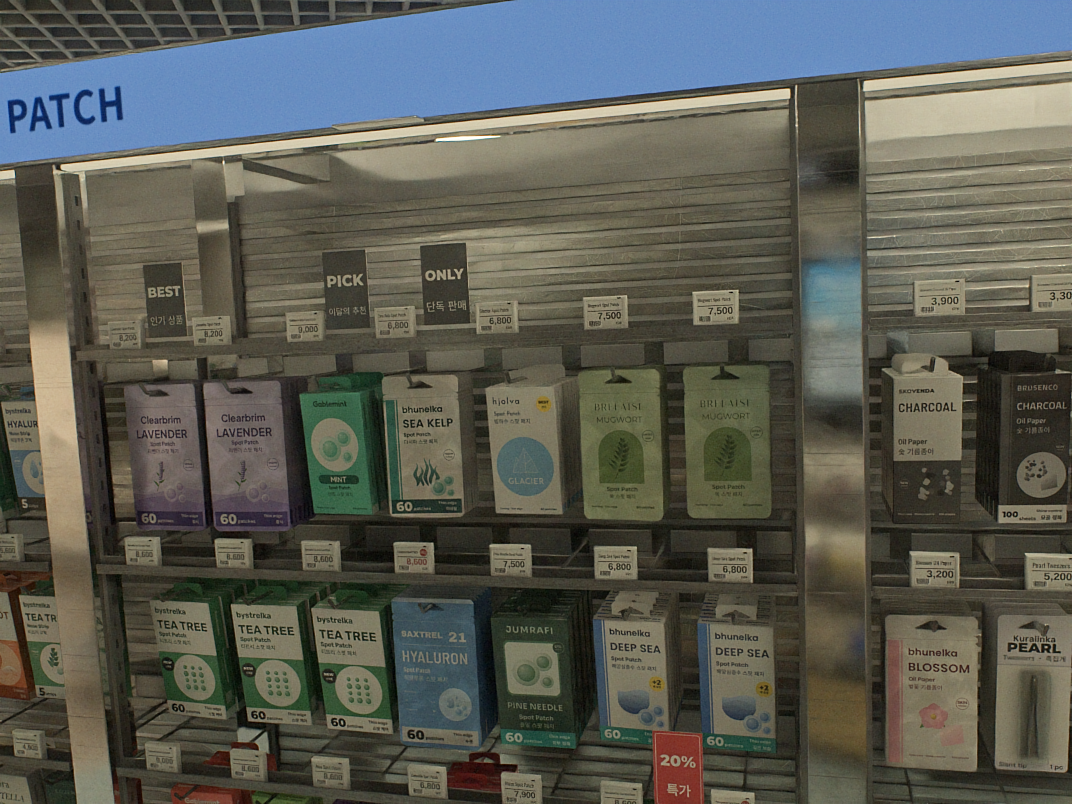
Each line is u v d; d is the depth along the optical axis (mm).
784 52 923
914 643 1010
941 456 997
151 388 1223
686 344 1332
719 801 1028
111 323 1161
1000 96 1543
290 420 1207
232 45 1074
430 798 1114
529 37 986
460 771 1317
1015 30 869
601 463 1079
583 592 1208
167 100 1103
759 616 1082
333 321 1088
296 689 1240
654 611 1117
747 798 1018
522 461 1128
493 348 1402
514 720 1156
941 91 3321
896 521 1020
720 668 1073
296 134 1065
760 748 1079
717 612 1079
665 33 950
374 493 1180
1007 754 1018
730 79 939
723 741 1090
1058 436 973
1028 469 984
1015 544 1249
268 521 1204
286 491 1195
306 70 1054
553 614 1127
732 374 1126
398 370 1365
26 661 1366
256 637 1236
